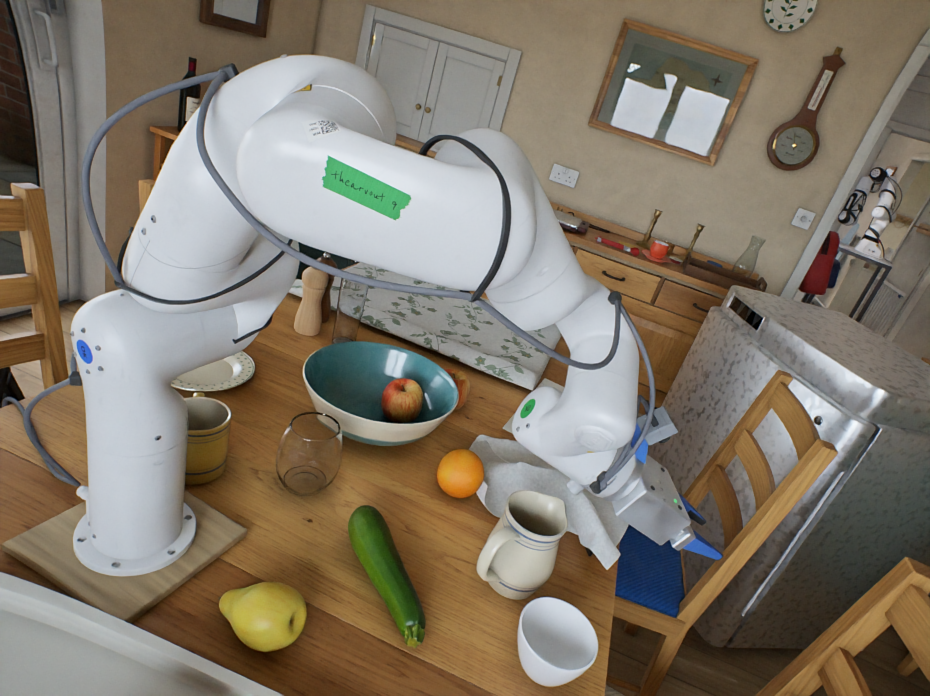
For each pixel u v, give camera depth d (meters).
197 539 0.675
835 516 1.510
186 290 0.466
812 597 1.676
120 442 0.544
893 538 1.605
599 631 0.744
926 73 4.437
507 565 0.717
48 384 1.162
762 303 1.823
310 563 0.707
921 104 4.645
